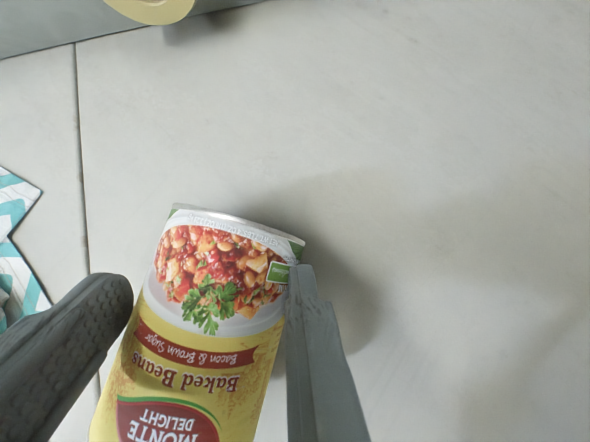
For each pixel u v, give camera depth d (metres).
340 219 0.169
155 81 0.194
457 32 0.206
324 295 0.158
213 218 0.093
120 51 0.200
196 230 0.092
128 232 0.167
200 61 0.198
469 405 0.144
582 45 0.204
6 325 0.146
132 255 0.164
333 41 0.203
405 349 0.151
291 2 0.212
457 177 0.177
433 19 0.209
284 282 0.105
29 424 0.061
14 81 0.194
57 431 0.140
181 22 0.207
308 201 0.172
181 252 0.091
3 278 0.157
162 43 0.202
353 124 0.186
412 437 0.141
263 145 0.182
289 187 0.174
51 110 0.188
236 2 0.205
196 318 0.085
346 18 0.208
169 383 0.080
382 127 0.185
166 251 0.095
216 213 0.093
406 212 0.171
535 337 0.153
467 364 0.149
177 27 0.206
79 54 0.200
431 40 0.204
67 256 0.163
